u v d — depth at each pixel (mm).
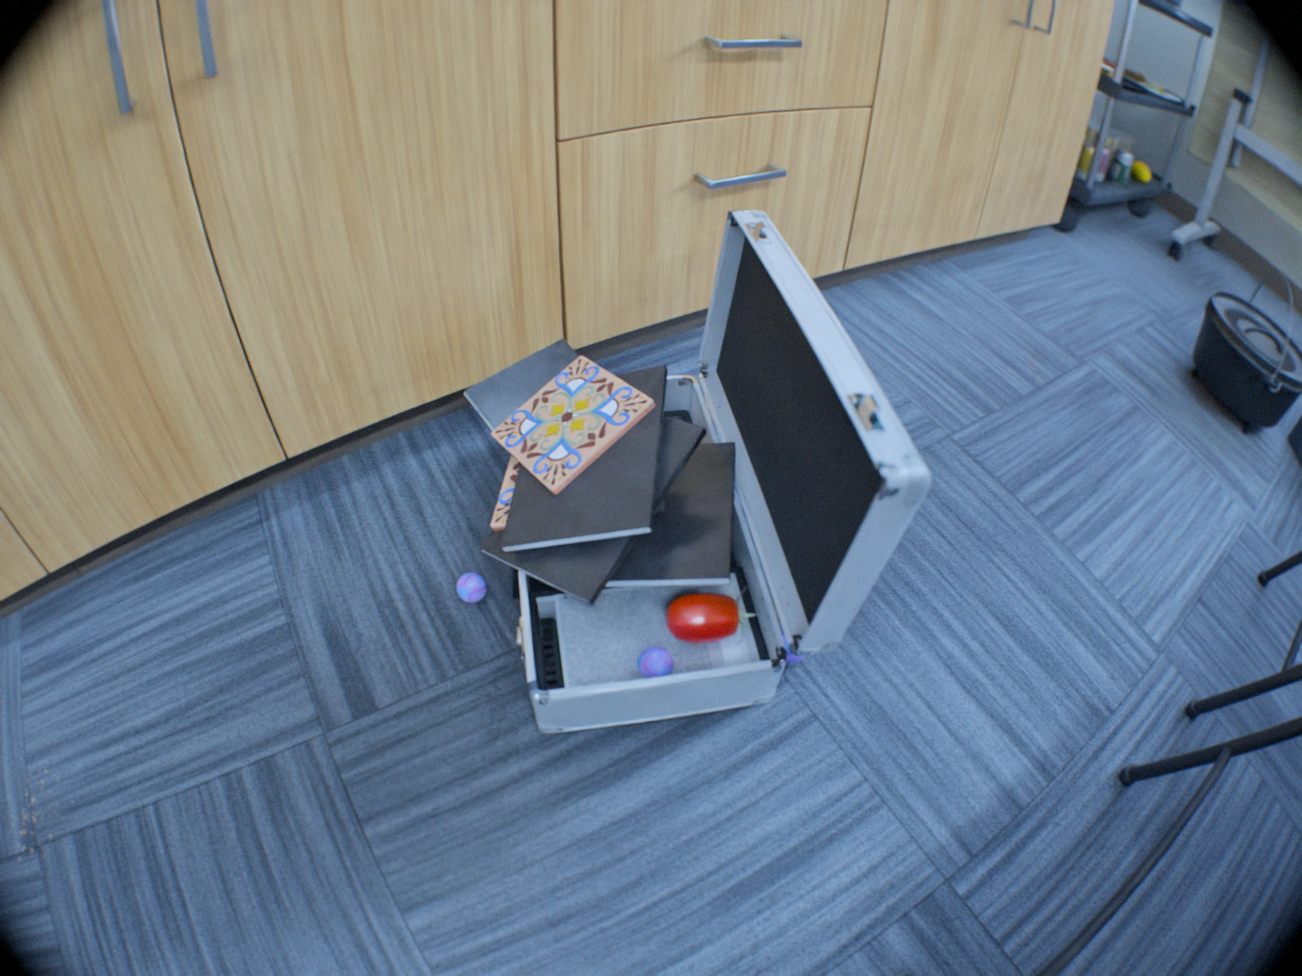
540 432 828
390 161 680
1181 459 1083
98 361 610
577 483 771
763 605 760
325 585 862
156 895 555
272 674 769
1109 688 775
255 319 714
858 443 596
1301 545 943
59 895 513
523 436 833
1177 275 1667
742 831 677
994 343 1275
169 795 643
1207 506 1003
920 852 653
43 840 556
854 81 917
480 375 965
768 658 750
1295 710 712
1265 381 998
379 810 672
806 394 696
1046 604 867
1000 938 575
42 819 575
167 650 774
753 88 850
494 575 884
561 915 611
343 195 677
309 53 538
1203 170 1857
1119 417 1151
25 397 564
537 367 931
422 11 569
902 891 624
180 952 515
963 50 962
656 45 737
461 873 634
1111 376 1240
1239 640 810
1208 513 991
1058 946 556
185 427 742
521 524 766
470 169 742
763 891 632
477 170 748
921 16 870
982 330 1303
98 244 528
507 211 809
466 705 764
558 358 950
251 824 639
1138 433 1124
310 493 966
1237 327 1106
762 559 782
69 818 588
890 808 690
